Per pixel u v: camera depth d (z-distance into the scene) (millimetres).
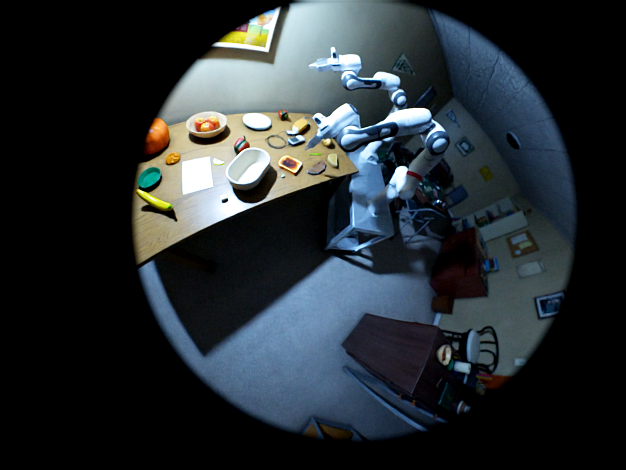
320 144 985
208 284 744
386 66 1058
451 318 1616
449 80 1822
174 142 398
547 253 1082
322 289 1223
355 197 1004
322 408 680
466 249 2052
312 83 875
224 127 546
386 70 1111
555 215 1091
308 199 1575
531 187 1653
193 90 381
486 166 2893
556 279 778
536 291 925
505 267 1573
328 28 518
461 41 663
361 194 1055
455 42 743
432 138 476
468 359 803
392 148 1957
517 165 1813
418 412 939
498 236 2172
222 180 506
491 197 3105
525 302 959
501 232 2107
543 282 912
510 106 875
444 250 2534
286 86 775
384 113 1890
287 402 605
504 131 1472
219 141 555
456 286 1766
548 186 1013
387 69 1103
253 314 839
